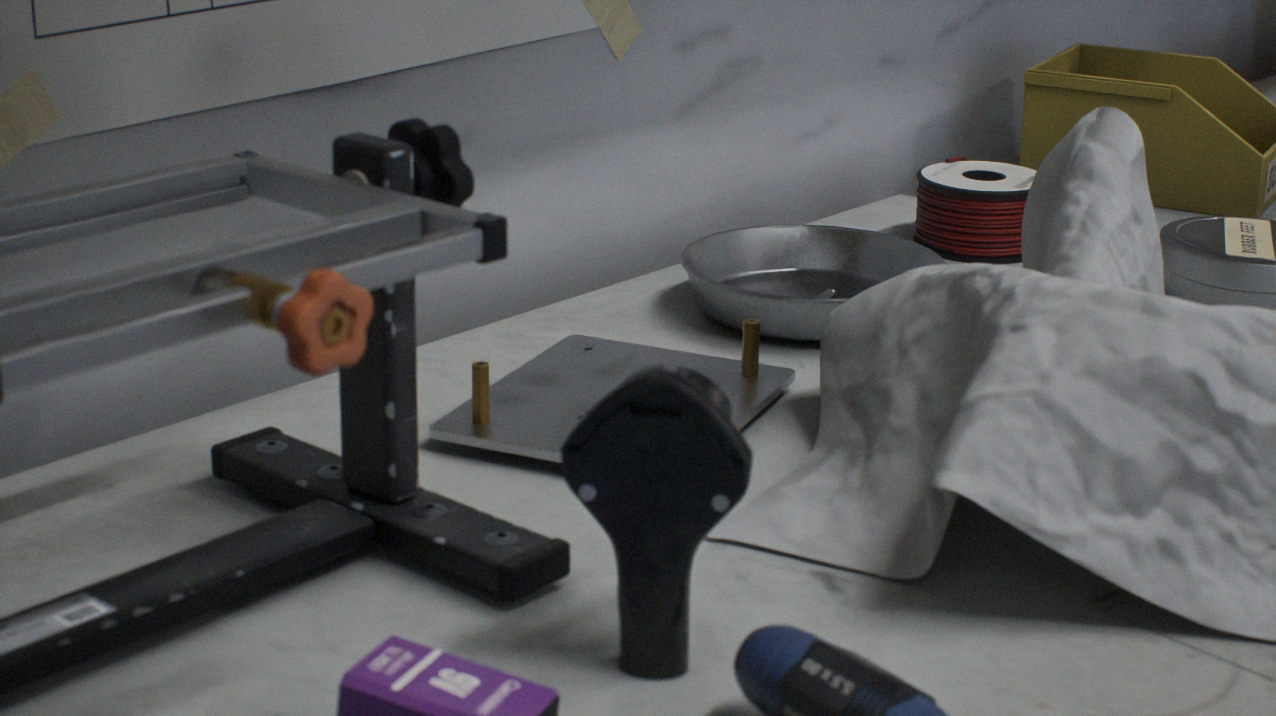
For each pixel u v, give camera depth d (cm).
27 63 62.6
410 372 57.2
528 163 81.4
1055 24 111.7
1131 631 54.3
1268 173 96.3
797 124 95.0
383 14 73.2
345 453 58.7
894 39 99.7
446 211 52.0
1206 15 126.1
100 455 64.9
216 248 48.0
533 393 68.8
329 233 49.8
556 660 52.2
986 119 108.2
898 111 101.4
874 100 99.5
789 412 69.9
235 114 69.5
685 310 80.6
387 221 51.2
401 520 57.1
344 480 59.1
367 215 51.1
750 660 47.8
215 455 62.0
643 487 49.6
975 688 51.1
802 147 95.7
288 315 43.7
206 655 52.0
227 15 68.0
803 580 57.0
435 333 79.4
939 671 52.0
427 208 52.2
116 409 68.4
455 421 66.2
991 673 51.9
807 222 97.4
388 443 57.4
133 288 45.6
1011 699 50.6
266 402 69.8
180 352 69.9
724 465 49.1
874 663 47.7
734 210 92.7
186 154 68.2
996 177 90.1
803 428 68.4
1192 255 80.7
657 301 81.7
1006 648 53.3
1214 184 96.1
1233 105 103.2
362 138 55.7
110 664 51.4
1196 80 103.7
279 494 60.4
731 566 57.8
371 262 48.2
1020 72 109.9
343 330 44.7
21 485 62.4
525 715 45.5
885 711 45.2
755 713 49.7
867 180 100.6
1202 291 80.9
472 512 57.7
